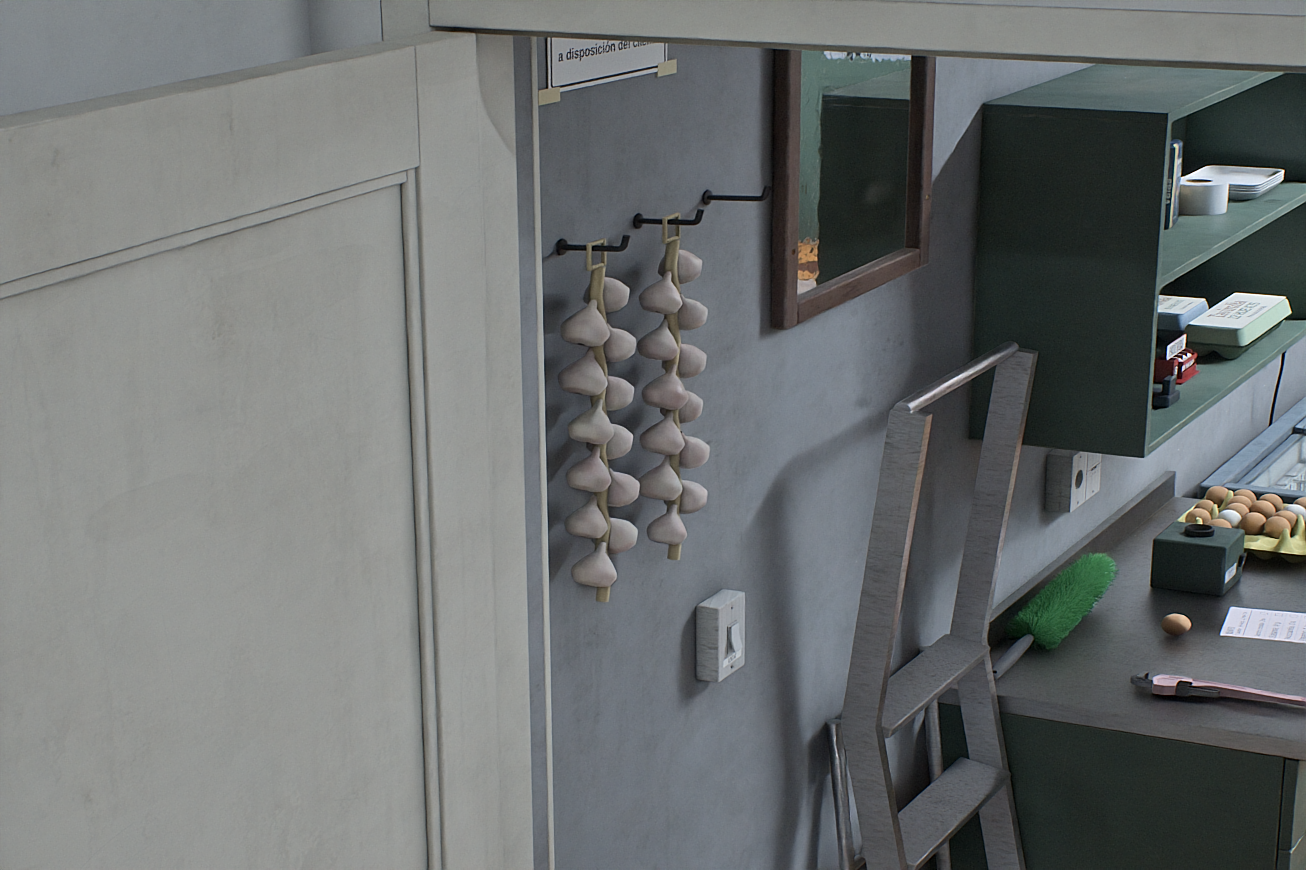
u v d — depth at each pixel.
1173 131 4.642
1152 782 3.951
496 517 2.499
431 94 2.178
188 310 1.934
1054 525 4.461
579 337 2.736
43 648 1.842
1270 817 3.889
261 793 2.133
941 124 3.683
